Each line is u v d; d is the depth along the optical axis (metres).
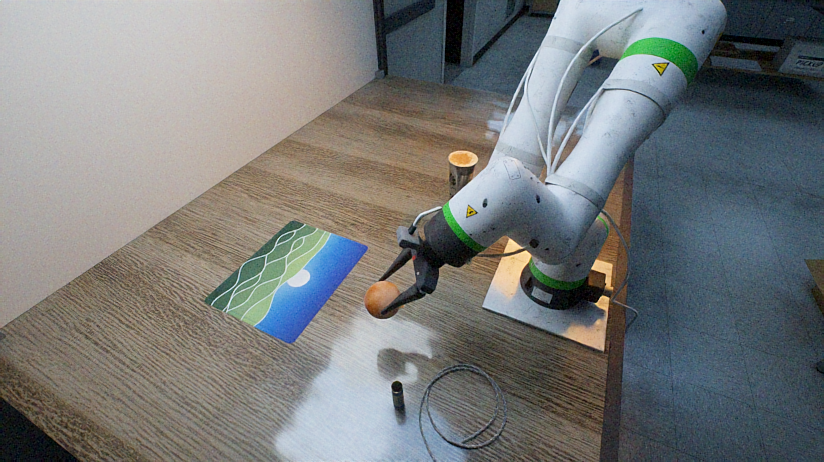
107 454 0.644
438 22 3.145
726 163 2.781
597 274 0.844
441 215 0.590
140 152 0.998
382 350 0.789
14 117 0.755
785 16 4.668
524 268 0.914
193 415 0.692
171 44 0.990
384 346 0.796
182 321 0.845
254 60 1.245
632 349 1.646
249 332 0.823
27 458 1.154
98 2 0.824
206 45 1.079
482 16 4.260
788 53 3.507
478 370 0.751
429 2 2.834
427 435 0.664
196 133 1.130
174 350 0.791
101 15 0.836
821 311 1.789
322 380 0.741
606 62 4.473
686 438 1.376
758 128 3.194
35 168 0.808
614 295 0.842
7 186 0.776
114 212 0.982
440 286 0.917
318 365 0.764
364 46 1.802
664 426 1.407
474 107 1.694
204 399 0.714
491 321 0.841
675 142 3.020
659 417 1.431
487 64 4.441
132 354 0.785
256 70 1.264
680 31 0.578
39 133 0.798
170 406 0.704
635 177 2.649
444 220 0.579
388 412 0.694
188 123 1.098
